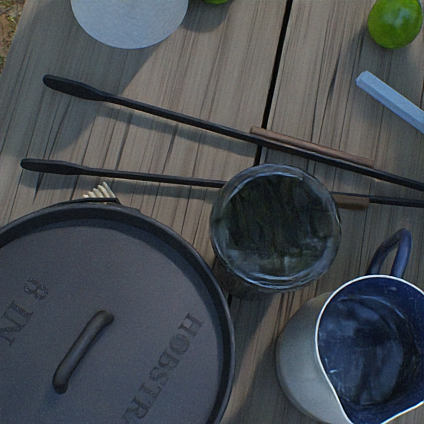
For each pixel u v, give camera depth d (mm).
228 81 753
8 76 739
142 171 719
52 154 718
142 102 717
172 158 725
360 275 704
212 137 734
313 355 551
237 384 667
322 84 759
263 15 778
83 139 725
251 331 682
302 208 551
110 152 723
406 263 562
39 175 711
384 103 754
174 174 721
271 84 890
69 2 767
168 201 712
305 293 696
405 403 537
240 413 660
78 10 731
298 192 554
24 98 733
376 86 749
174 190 716
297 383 602
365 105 756
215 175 723
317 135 743
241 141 735
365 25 783
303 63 765
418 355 582
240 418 659
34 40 752
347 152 740
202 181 698
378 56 773
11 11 1629
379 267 647
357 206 707
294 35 774
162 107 740
